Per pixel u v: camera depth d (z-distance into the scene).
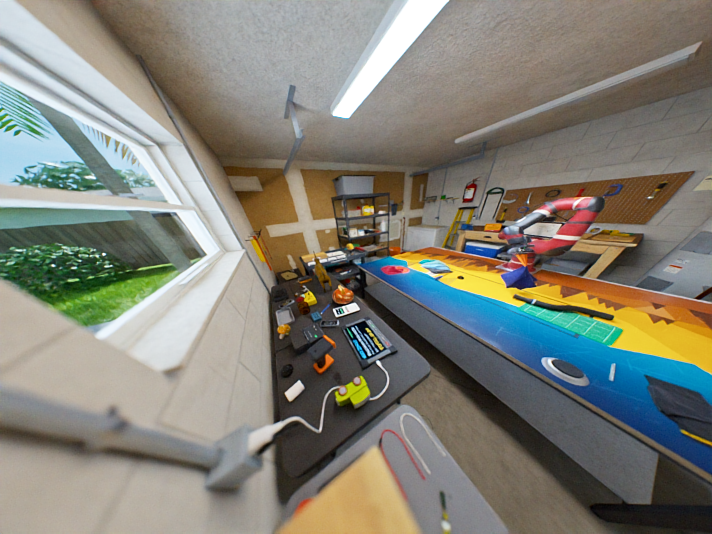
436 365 1.137
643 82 1.058
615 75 0.968
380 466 0.184
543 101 1.182
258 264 1.440
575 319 0.781
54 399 0.139
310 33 0.598
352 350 0.689
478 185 2.576
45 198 0.269
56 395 0.141
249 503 0.294
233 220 1.162
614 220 1.661
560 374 0.546
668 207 1.428
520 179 2.151
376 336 0.735
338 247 2.953
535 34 0.674
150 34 0.558
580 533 0.544
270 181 2.014
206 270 0.678
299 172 2.123
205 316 0.361
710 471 0.349
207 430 0.271
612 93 1.154
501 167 2.268
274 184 2.048
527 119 1.353
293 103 0.974
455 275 1.336
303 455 0.404
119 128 0.553
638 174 1.488
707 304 0.807
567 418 0.700
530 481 0.650
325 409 0.493
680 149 1.311
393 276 1.414
